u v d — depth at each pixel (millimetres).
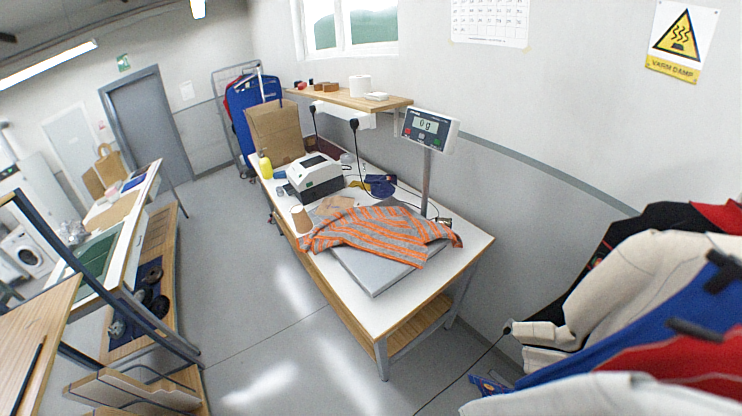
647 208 286
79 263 490
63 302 359
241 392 1064
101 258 806
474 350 1304
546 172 674
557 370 356
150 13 1744
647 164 382
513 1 493
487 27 608
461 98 834
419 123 776
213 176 3538
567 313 404
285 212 1142
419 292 754
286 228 1916
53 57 841
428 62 873
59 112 1377
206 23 2426
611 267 299
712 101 188
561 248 709
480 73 720
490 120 776
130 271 877
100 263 774
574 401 154
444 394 1092
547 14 441
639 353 148
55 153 1498
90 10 1144
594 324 349
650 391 85
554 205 687
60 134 1492
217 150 3545
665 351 117
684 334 101
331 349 1376
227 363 1215
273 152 1485
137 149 2628
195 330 1383
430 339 1409
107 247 884
